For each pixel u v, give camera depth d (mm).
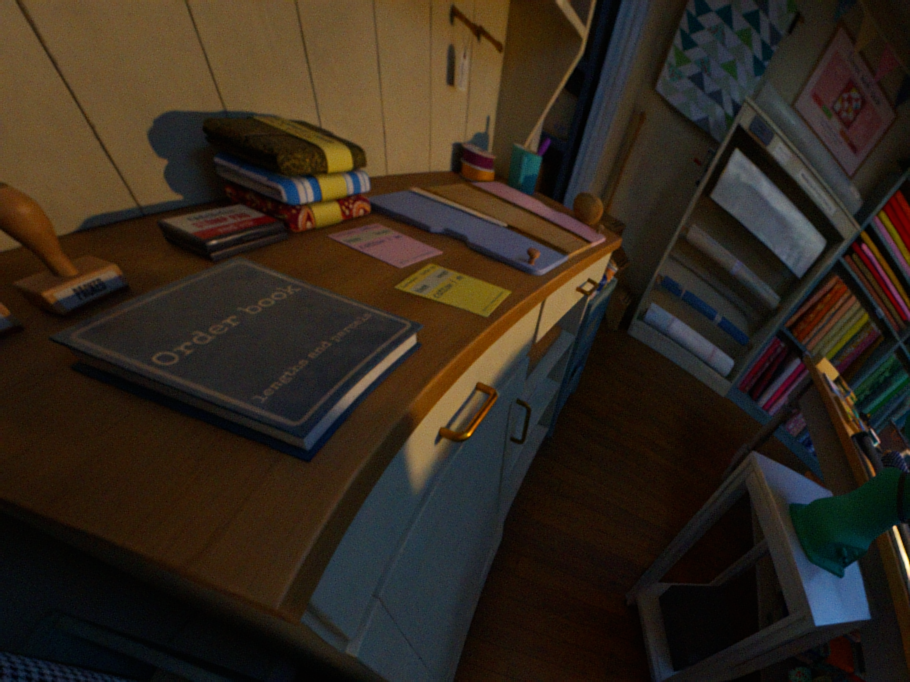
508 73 296
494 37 232
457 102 271
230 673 262
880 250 1393
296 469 133
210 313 90
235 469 106
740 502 1988
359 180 177
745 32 637
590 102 945
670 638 1115
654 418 1820
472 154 349
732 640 1168
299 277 151
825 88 781
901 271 1360
